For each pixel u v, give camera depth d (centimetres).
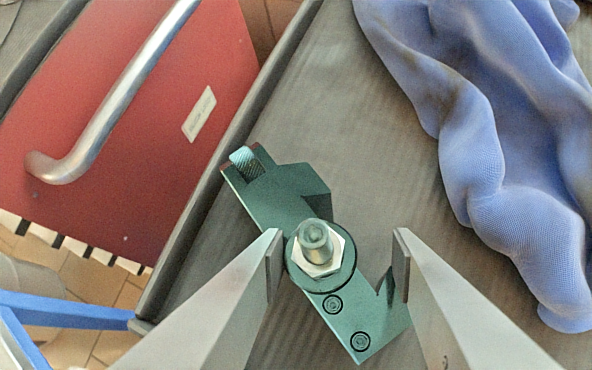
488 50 21.5
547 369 5.7
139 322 19.5
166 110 54.3
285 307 20.5
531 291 17.6
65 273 124.8
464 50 24.5
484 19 20.3
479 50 23.1
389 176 22.7
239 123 23.5
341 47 26.9
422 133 23.5
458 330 7.5
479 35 21.5
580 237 17.1
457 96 20.7
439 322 8.6
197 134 65.0
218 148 22.9
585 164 18.4
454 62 24.8
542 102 19.7
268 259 13.3
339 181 23.0
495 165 17.8
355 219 21.9
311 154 23.9
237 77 71.0
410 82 22.1
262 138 24.8
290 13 98.1
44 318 33.7
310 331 19.9
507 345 6.7
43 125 34.9
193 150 65.5
